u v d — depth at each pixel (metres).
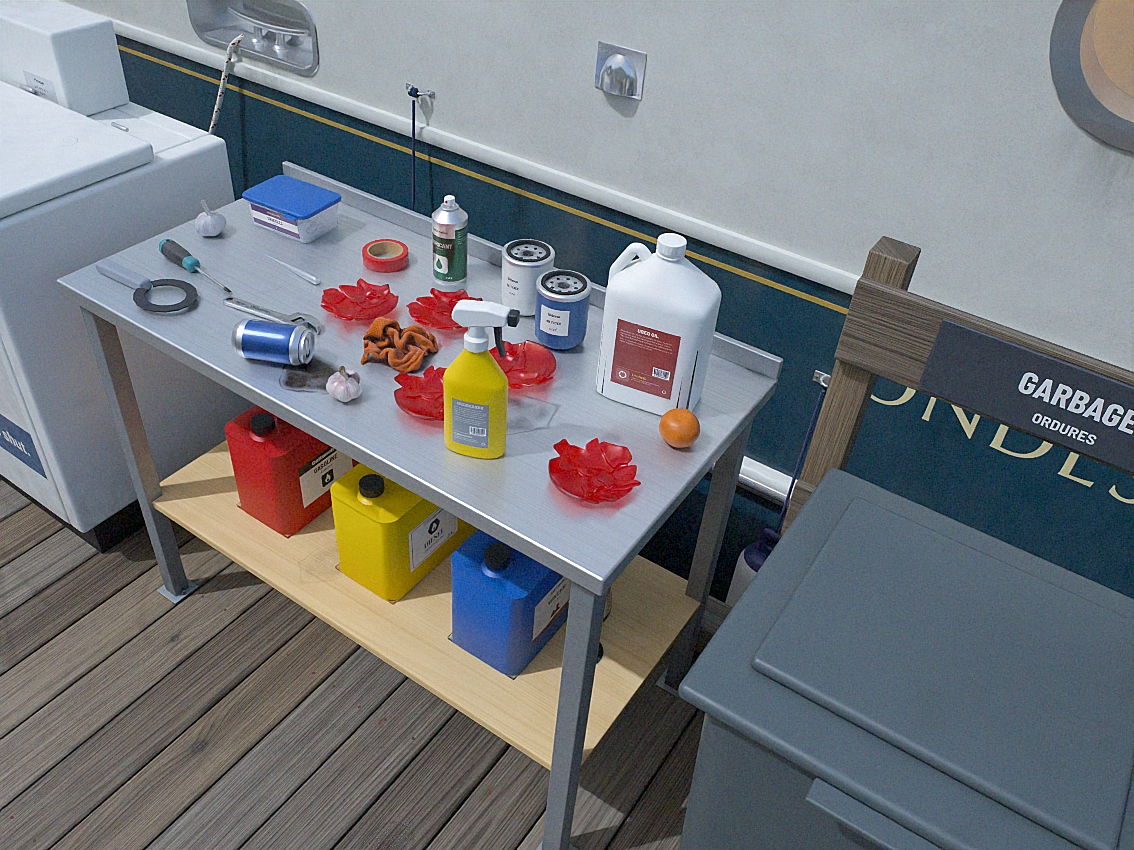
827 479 1.466
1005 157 1.605
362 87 2.381
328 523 2.047
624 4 1.862
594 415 1.503
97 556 2.343
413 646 1.810
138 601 2.245
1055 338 1.712
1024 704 1.133
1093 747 1.091
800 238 1.904
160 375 2.236
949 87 1.599
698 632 2.046
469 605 1.710
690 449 1.453
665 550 2.624
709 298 1.402
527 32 2.022
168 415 2.309
